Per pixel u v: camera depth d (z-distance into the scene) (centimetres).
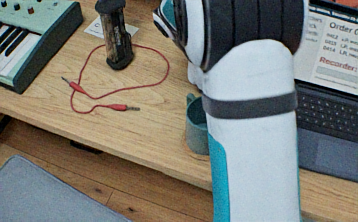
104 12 82.0
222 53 30.1
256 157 31.1
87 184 159.0
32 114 87.9
